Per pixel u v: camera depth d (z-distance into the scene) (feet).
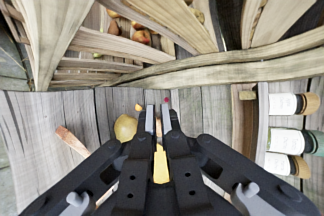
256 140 0.861
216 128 1.859
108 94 1.221
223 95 1.731
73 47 0.837
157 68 1.854
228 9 1.414
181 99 2.152
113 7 0.511
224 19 1.470
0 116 0.578
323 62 0.922
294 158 0.994
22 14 1.242
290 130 0.792
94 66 1.543
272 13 0.647
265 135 0.753
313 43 0.860
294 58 0.990
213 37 1.332
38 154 0.683
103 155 0.222
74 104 0.930
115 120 1.295
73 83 2.245
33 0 0.373
